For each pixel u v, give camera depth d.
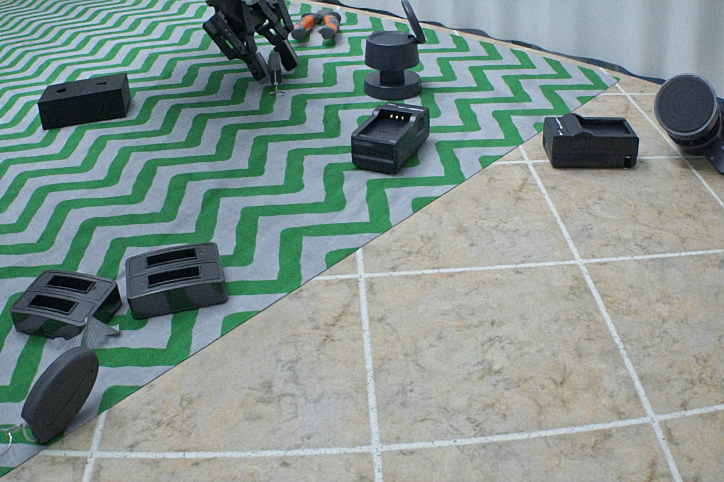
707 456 0.395
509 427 0.433
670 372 0.461
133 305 0.525
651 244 0.591
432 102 0.854
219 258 0.562
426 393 0.462
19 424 0.441
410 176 0.703
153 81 0.967
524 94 0.869
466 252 0.593
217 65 1.004
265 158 0.748
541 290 0.546
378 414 0.449
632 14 0.901
